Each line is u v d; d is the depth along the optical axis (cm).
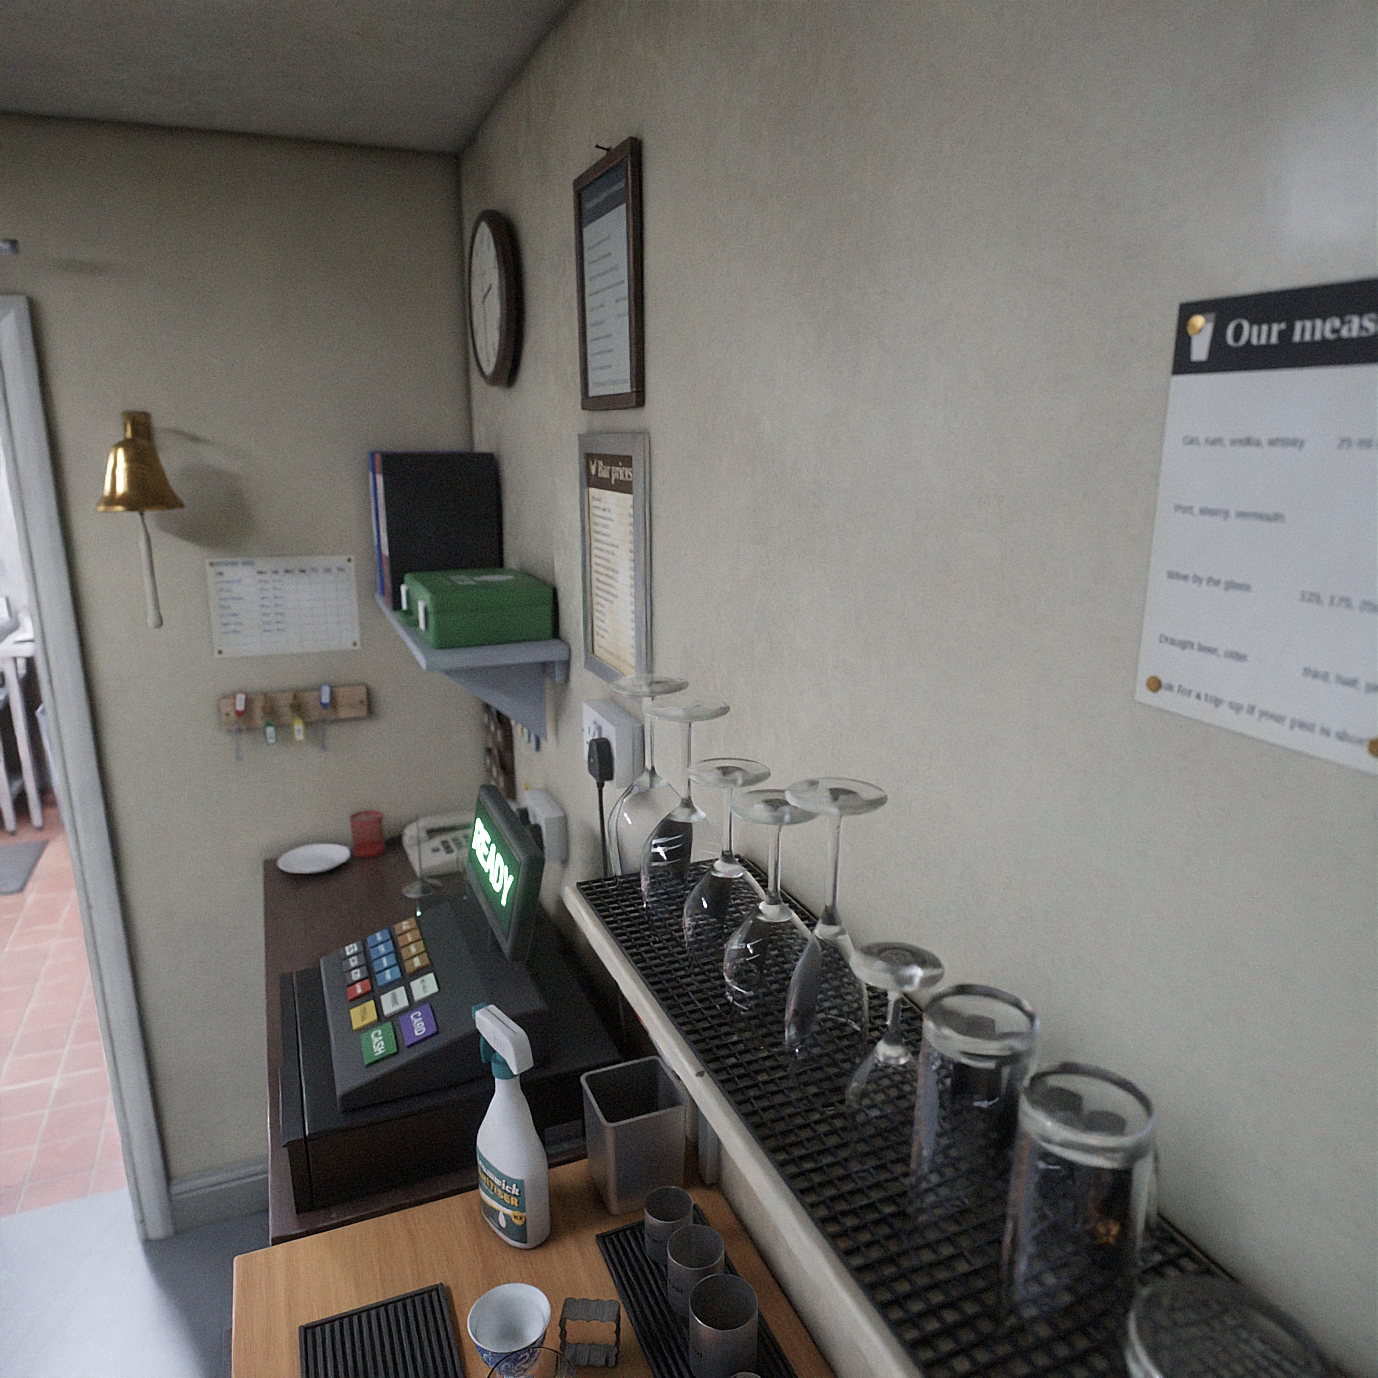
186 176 188.3
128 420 183.9
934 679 73.0
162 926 218.5
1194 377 50.2
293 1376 98.3
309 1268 111.3
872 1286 52.4
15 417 185.4
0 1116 274.4
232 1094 233.5
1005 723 66.3
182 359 195.1
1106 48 53.1
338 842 229.5
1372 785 43.9
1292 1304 50.0
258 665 213.8
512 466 188.3
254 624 211.5
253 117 180.5
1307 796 46.8
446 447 218.5
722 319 99.5
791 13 82.0
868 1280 53.2
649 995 80.4
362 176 199.9
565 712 170.0
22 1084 288.2
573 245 141.3
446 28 140.9
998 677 66.5
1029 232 59.8
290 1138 118.1
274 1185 125.0
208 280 193.7
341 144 197.1
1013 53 59.5
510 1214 113.0
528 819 183.9
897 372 73.5
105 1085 288.0
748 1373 93.5
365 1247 114.3
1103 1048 60.7
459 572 182.6
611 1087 125.8
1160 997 56.2
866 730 82.3
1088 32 54.1
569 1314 98.7
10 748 517.7
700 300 103.9
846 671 84.3
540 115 150.0
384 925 191.6
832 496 83.6
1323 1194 47.9
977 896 70.8
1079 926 61.7
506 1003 130.8
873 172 73.7
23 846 453.1
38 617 194.6
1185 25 48.6
